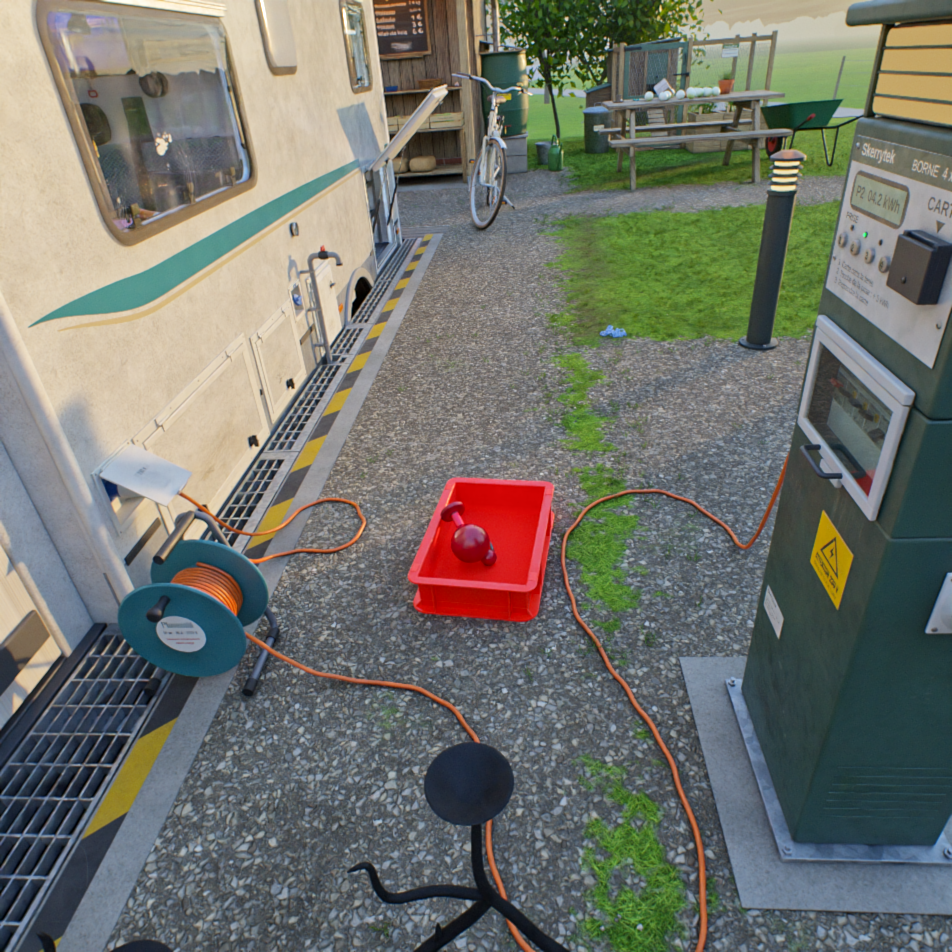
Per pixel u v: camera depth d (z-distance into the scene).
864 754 1.026
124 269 1.765
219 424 2.259
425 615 1.735
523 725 1.429
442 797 0.601
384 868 1.194
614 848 1.196
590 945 1.069
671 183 6.833
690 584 1.766
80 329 1.588
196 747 1.438
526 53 10.442
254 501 2.287
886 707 0.969
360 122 4.280
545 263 4.589
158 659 1.543
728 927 1.077
